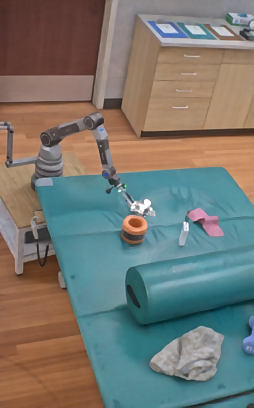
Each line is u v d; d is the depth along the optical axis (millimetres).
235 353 2217
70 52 4457
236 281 2266
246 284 2289
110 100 4762
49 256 3246
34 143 4170
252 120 4722
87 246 2570
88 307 2282
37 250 2899
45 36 4291
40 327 2825
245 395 2074
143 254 2595
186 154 4428
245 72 4348
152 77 4110
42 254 3065
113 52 4464
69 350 2744
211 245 2728
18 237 2875
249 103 4581
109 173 2754
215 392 2058
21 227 2839
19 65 4379
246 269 2294
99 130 2671
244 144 4730
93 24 4362
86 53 4513
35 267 3155
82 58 4531
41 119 4468
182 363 2080
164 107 4307
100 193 2910
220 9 4529
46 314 2899
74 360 2701
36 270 3138
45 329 2820
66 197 2833
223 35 4223
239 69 4308
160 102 4262
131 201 2834
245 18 4476
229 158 4498
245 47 4155
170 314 2176
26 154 4036
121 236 2647
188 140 4612
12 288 2999
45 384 2565
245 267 2297
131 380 2030
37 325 2831
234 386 2093
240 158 4530
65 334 2818
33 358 2668
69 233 2623
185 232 2623
